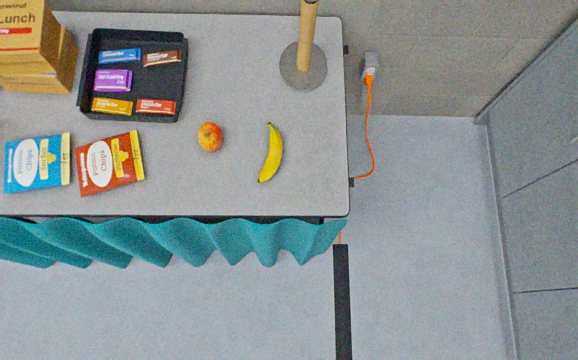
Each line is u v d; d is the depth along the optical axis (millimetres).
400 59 1586
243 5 1298
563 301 1398
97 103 1171
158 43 1244
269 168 1128
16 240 1272
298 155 1180
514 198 1690
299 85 1221
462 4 1300
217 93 1217
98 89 1179
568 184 1376
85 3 1280
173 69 1225
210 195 1139
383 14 1343
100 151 1108
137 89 1204
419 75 1694
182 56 1186
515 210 1682
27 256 1558
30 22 1034
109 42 1238
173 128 1183
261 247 1311
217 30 1270
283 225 1297
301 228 1279
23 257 1543
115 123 1179
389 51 1536
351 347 1760
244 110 1207
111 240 1213
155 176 1145
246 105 1211
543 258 1503
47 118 1173
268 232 1170
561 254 1409
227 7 1306
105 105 1171
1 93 1185
